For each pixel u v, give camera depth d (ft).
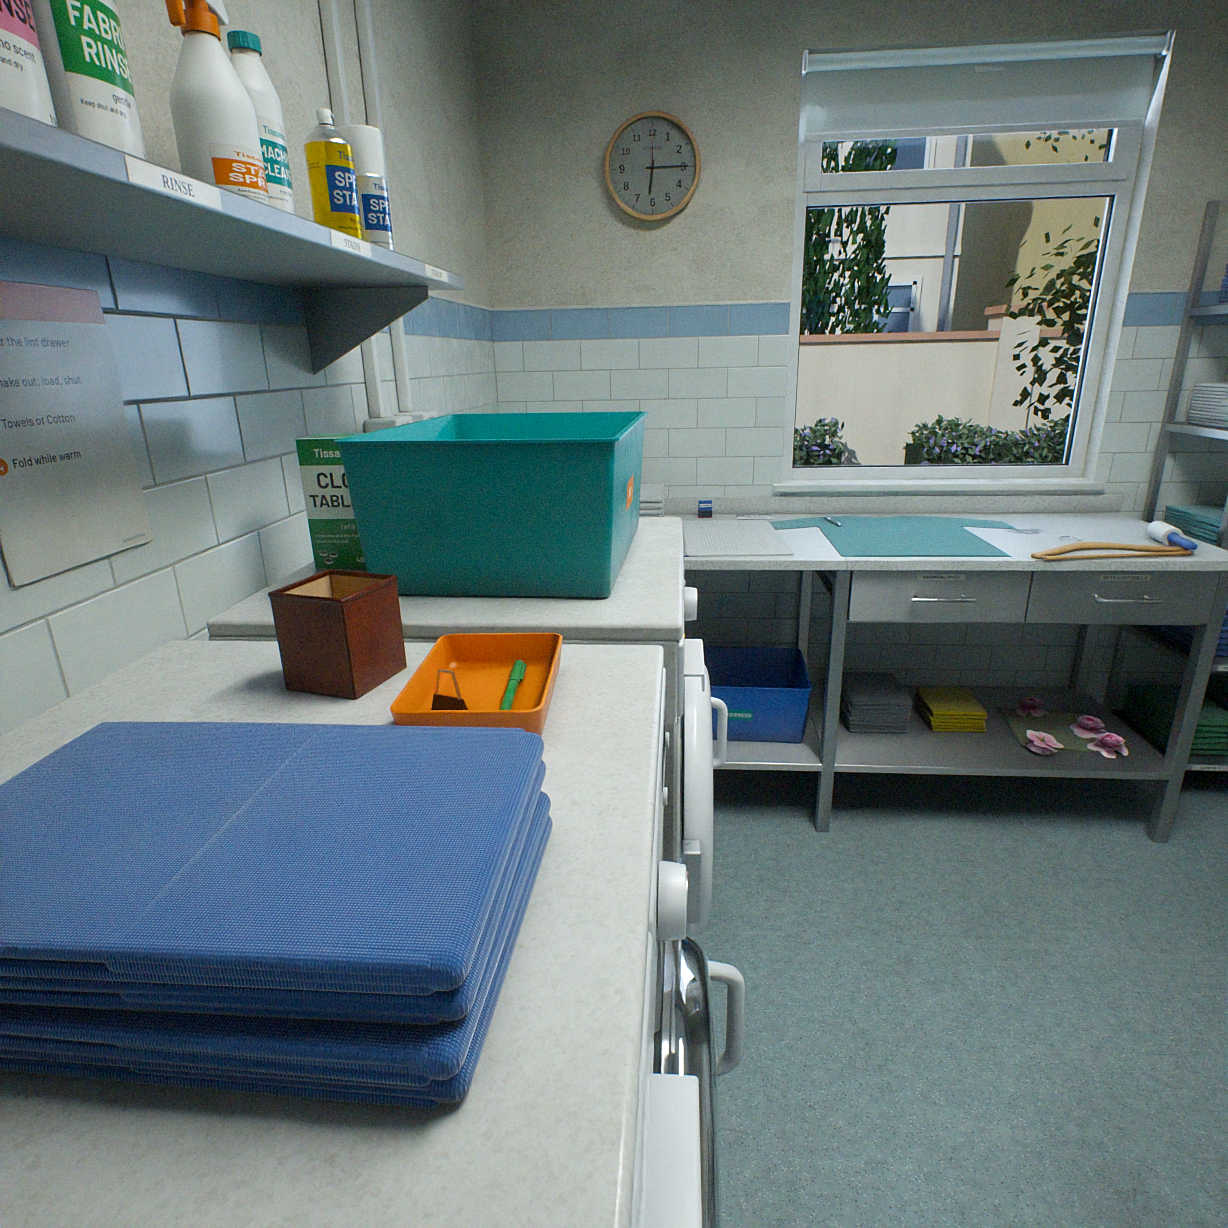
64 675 2.555
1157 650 8.107
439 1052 0.946
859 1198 4.363
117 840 1.189
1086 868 7.087
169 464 3.072
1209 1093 4.931
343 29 4.622
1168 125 7.214
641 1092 1.098
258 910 1.026
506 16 7.369
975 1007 5.614
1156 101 7.249
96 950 0.968
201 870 1.110
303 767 1.388
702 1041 1.795
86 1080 1.038
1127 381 7.966
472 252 7.501
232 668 2.444
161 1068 1.010
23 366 2.367
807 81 7.467
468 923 1.001
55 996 1.007
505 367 8.441
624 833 1.552
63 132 1.503
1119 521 7.921
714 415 8.424
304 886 1.071
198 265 3.028
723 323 8.107
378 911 1.019
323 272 3.348
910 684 9.265
